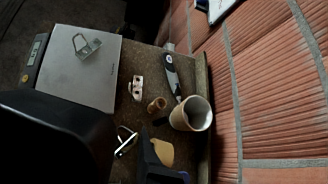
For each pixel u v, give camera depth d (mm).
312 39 269
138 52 559
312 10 265
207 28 684
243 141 412
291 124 295
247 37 456
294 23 311
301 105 280
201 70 593
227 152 455
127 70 522
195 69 636
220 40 586
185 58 634
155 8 1733
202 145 505
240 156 409
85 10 1494
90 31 465
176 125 480
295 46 307
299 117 280
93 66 436
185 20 916
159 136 494
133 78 521
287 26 329
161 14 1440
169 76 549
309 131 254
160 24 1406
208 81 562
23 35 1173
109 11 1602
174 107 546
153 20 1698
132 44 560
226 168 443
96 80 428
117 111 468
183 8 975
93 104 405
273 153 320
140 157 154
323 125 230
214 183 471
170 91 559
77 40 440
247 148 394
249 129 402
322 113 236
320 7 247
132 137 439
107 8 1604
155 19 1626
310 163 235
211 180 487
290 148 285
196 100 481
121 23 1610
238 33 496
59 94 378
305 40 284
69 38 432
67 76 399
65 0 1439
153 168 113
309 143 249
